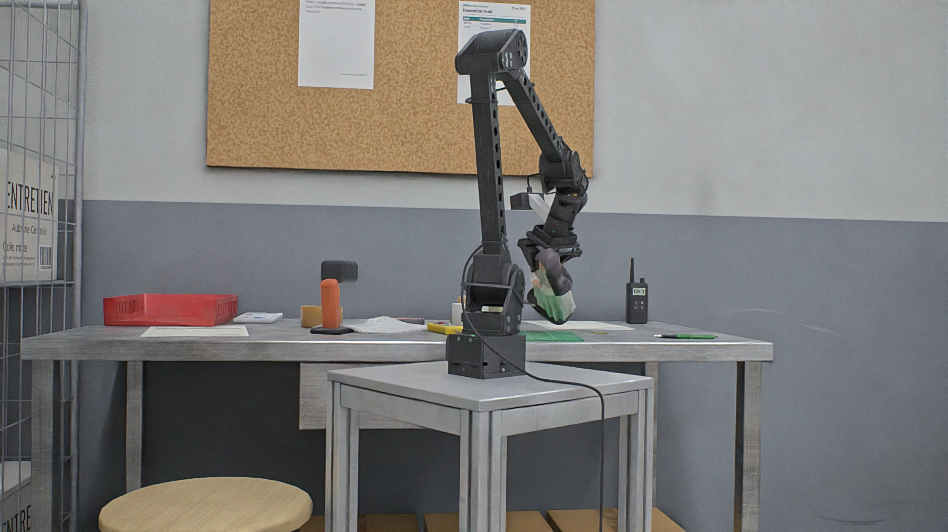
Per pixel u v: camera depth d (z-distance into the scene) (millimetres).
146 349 1522
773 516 2458
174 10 2234
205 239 2240
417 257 2318
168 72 2231
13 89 2132
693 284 2427
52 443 1519
